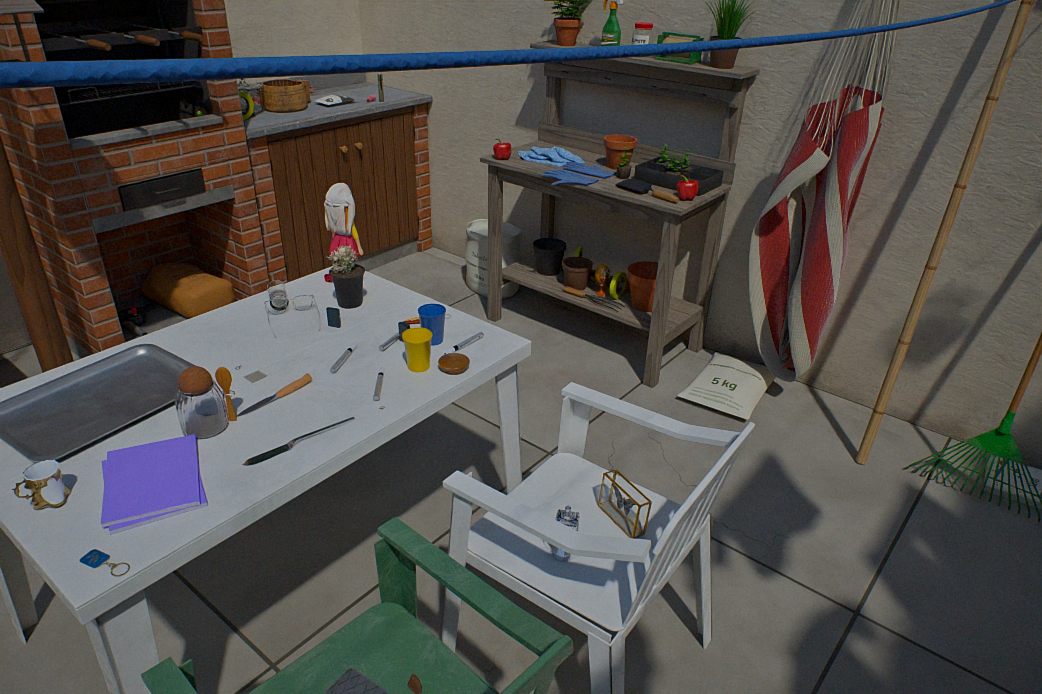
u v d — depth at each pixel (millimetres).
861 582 2236
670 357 3371
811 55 2696
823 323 2810
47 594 2120
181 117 3279
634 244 3505
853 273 2896
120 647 1341
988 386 2734
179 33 2783
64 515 1399
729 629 2075
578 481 1919
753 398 2998
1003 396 2714
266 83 3589
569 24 3136
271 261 3569
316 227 3710
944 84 2467
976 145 2313
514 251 3745
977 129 2304
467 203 4117
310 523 2394
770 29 2753
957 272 2657
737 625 2087
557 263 3503
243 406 1723
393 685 1397
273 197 3458
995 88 2254
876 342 2940
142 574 1296
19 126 2652
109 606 1266
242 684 1889
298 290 2261
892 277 2807
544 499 1856
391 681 1404
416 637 1491
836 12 2592
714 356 3310
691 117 3083
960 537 2414
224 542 2313
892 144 2636
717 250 3183
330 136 3591
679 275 3410
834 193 2598
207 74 178
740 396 2985
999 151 2439
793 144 2857
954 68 2433
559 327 3594
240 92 3338
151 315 3426
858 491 2599
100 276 2914
